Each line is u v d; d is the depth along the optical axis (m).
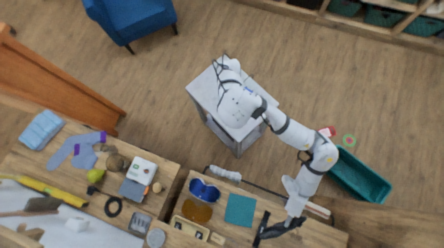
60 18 2.494
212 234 1.115
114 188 1.110
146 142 2.036
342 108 2.014
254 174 1.901
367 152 1.895
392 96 2.018
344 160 1.865
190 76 2.196
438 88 2.013
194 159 1.967
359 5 1.977
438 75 2.047
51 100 1.331
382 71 2.090
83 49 2.362
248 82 1.276
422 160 1.852
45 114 1.225
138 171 1.082
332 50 2.182
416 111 1.967
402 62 2.103
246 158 1.942
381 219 0.948
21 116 2.185
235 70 0.943
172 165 1.124
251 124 1.207
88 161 1.148
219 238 1.108
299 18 2.285
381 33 2.089
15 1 2.595
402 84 2.044
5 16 2.542
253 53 2.225
